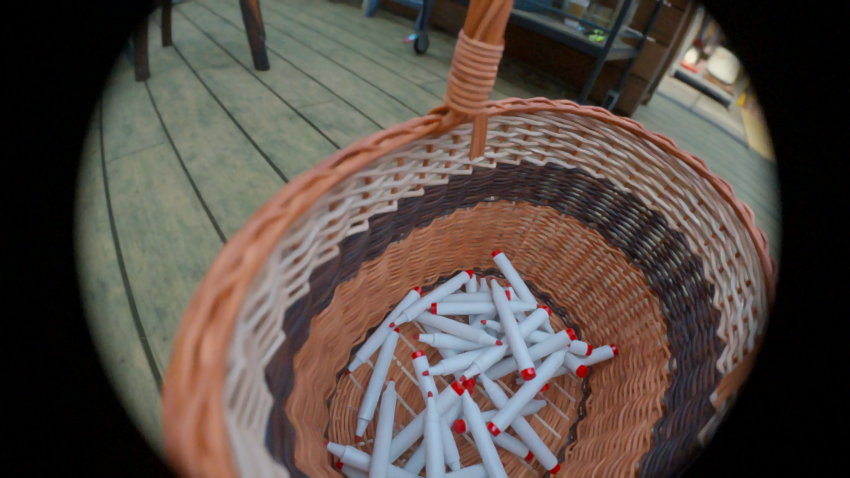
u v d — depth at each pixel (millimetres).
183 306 367
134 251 403
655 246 316
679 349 251
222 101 739
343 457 250
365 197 207
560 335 322
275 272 132
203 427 70
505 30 1384
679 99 1835
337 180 151
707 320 230
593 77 837
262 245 114
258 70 906
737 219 225
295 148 647
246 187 539
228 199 511
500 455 306
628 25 1033
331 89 883
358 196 205
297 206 131
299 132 693
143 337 329
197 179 530
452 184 301
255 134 659
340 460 250
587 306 398
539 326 367
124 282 370
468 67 169
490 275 487
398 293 369
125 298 353
